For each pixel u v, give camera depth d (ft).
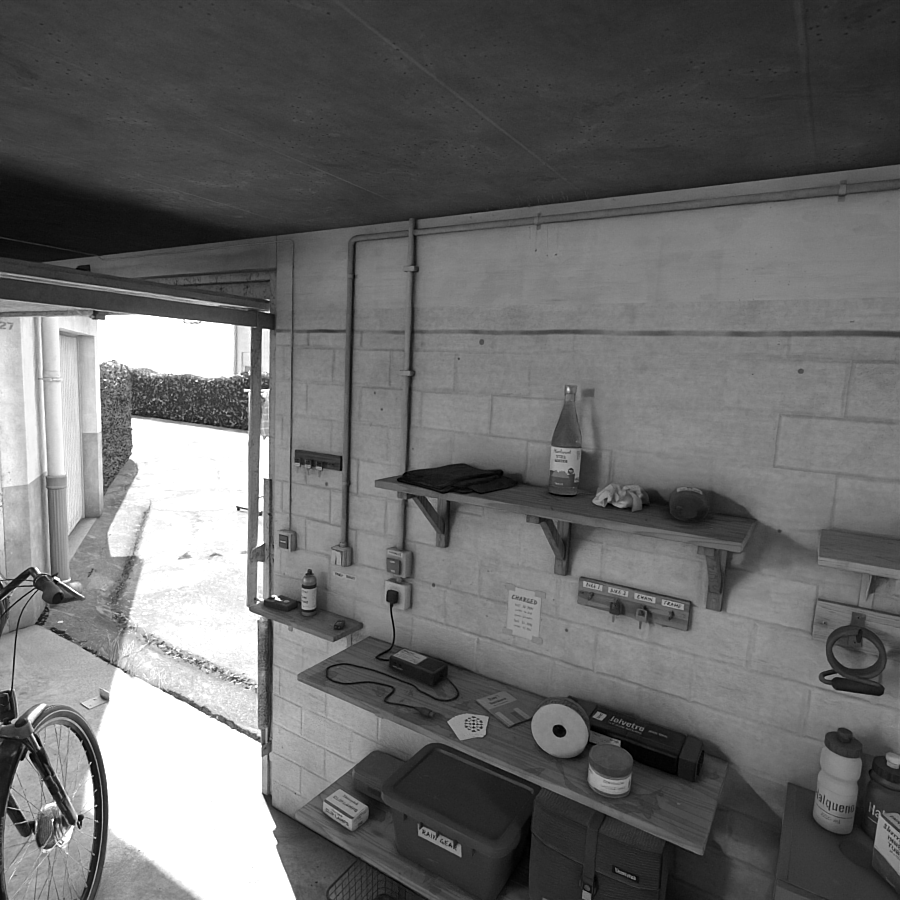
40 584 5.214
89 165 4.867
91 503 22.223
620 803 4.391
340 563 6.883
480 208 5.588
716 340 4.725
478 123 3.692
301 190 5.284
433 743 6.386
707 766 4.864
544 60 2.920
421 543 6.437
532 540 5.731
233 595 15.520
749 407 4.641
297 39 2.837
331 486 7.067
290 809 7.971
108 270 9.153
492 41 2.775
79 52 3.056
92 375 21.665
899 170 4.035
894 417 4.166
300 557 7.452
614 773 4.411
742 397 4.661
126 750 9.197
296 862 7.275
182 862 7.197
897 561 3.674
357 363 6.694
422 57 2.946
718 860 5.063
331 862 7.299
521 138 3.894
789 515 4.560
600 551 5.380
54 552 14.215
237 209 6.045
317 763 7.612
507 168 4.472
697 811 4.346
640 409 5.084
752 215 4.518
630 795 4.481
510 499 4.965
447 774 5.944
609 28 2.629
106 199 5.899
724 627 4.877
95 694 10.677
